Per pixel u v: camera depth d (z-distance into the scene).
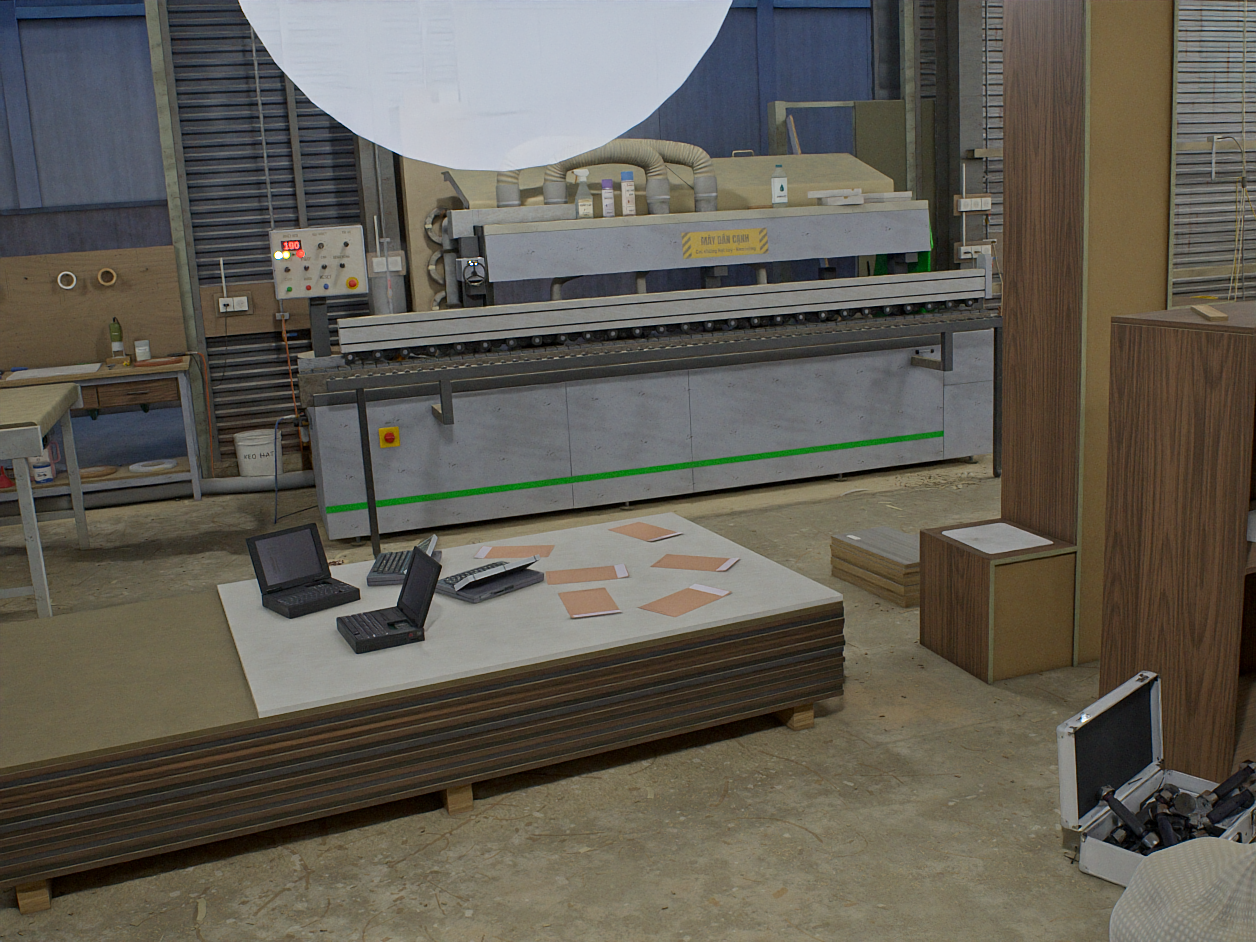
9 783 2.808
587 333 6.296
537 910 2.834
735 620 3.515
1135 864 2.732
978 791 3.273
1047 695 3.865
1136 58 3.723
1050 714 3.724
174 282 7.634
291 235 5.748
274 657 3.387
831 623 3.645
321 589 3.872
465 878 2.990
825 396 6.764
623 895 2.877
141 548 6.340
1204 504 3.058
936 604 4.235
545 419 6.286
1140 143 3.785
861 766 3.463
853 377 6.797
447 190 7.424
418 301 7.496
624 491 6.497
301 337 8.069
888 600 4.866
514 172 6.352
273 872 3.061
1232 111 10.038
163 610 3.924
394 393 6.018
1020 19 3.927
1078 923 2.648
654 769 3.522
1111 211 3.798
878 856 2.981
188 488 7.446
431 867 3.050
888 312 6.818
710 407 6.561
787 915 2.756
